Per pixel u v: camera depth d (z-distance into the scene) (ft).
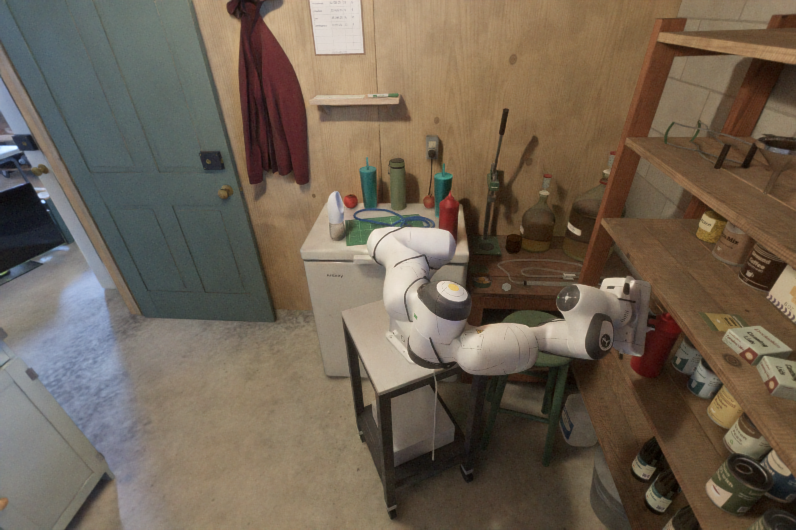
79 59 5.585
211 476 5.566
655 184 5.436
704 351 2.770
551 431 5.175
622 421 4.528
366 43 5.543
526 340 2.670
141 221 7.062
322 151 6.489
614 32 5.218
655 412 3.446
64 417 4.729
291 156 6.216
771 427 2.251
